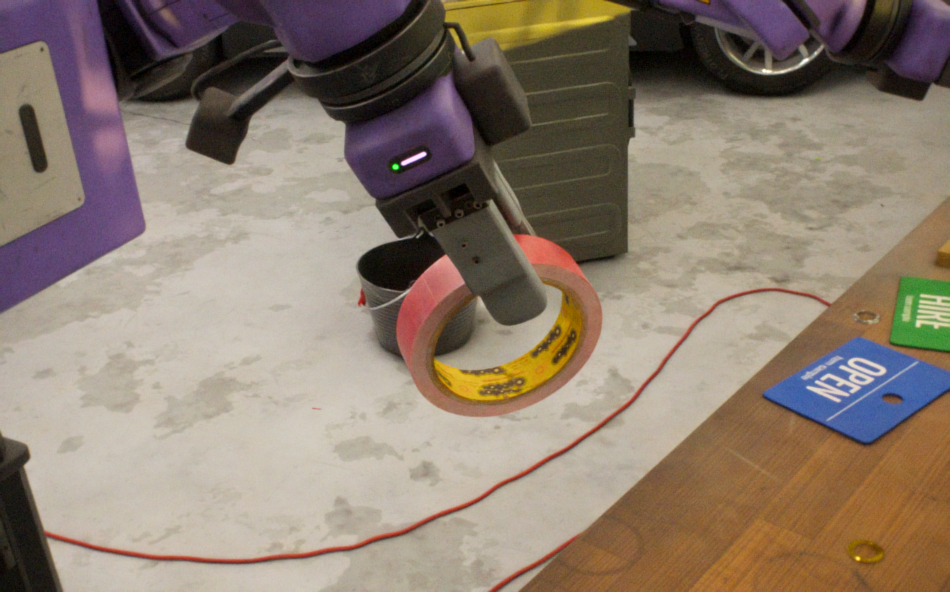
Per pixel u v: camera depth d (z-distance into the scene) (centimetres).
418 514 239.7
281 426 272.6
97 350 311.5
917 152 406.3
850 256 335.7
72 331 322.2
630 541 86.0
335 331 313.2
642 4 79.1
